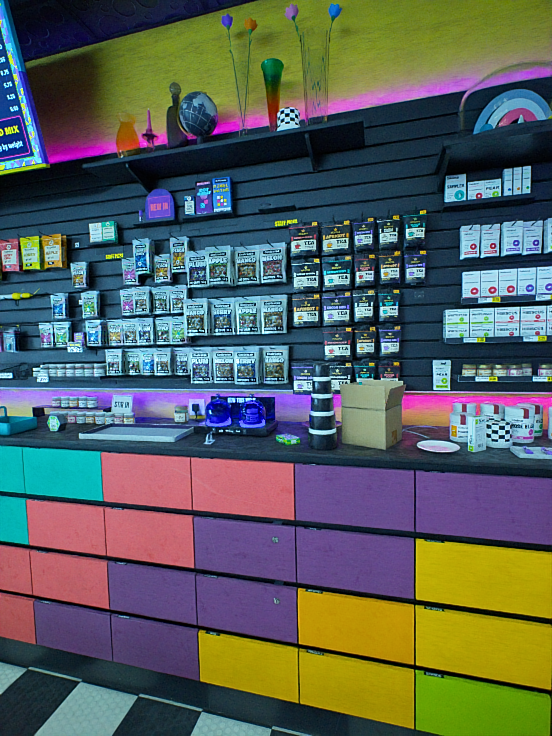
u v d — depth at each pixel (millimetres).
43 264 2030
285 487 1318
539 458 1167
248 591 1385
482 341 1462
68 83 1975
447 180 1492
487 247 1479
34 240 1996
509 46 1468
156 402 1983
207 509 1402
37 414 2073
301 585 1377
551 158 1435
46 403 2167
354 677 1306
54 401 2014
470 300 1462
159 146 1850
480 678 1242
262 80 1719
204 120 1617
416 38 1548
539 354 1503
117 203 1932
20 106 1611
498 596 1168
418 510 1210
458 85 1522
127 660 1548
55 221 2036
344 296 1623
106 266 1976
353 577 1280
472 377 1471
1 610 1706
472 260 1538
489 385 1553
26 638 1680
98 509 1528
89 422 1849
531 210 1473
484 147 1337
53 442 1557
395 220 1557
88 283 1976
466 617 1197
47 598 1690
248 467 1348
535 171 1460
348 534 1274
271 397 1661
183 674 1484
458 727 1229
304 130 1473
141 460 1459
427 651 1236
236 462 1358
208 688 1543
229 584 1402
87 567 1564
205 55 1778
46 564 1619
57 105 2001
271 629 1373
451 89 1529
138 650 1530
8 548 1668
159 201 1834
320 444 1312
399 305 1638
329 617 1313
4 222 2122
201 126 1632
